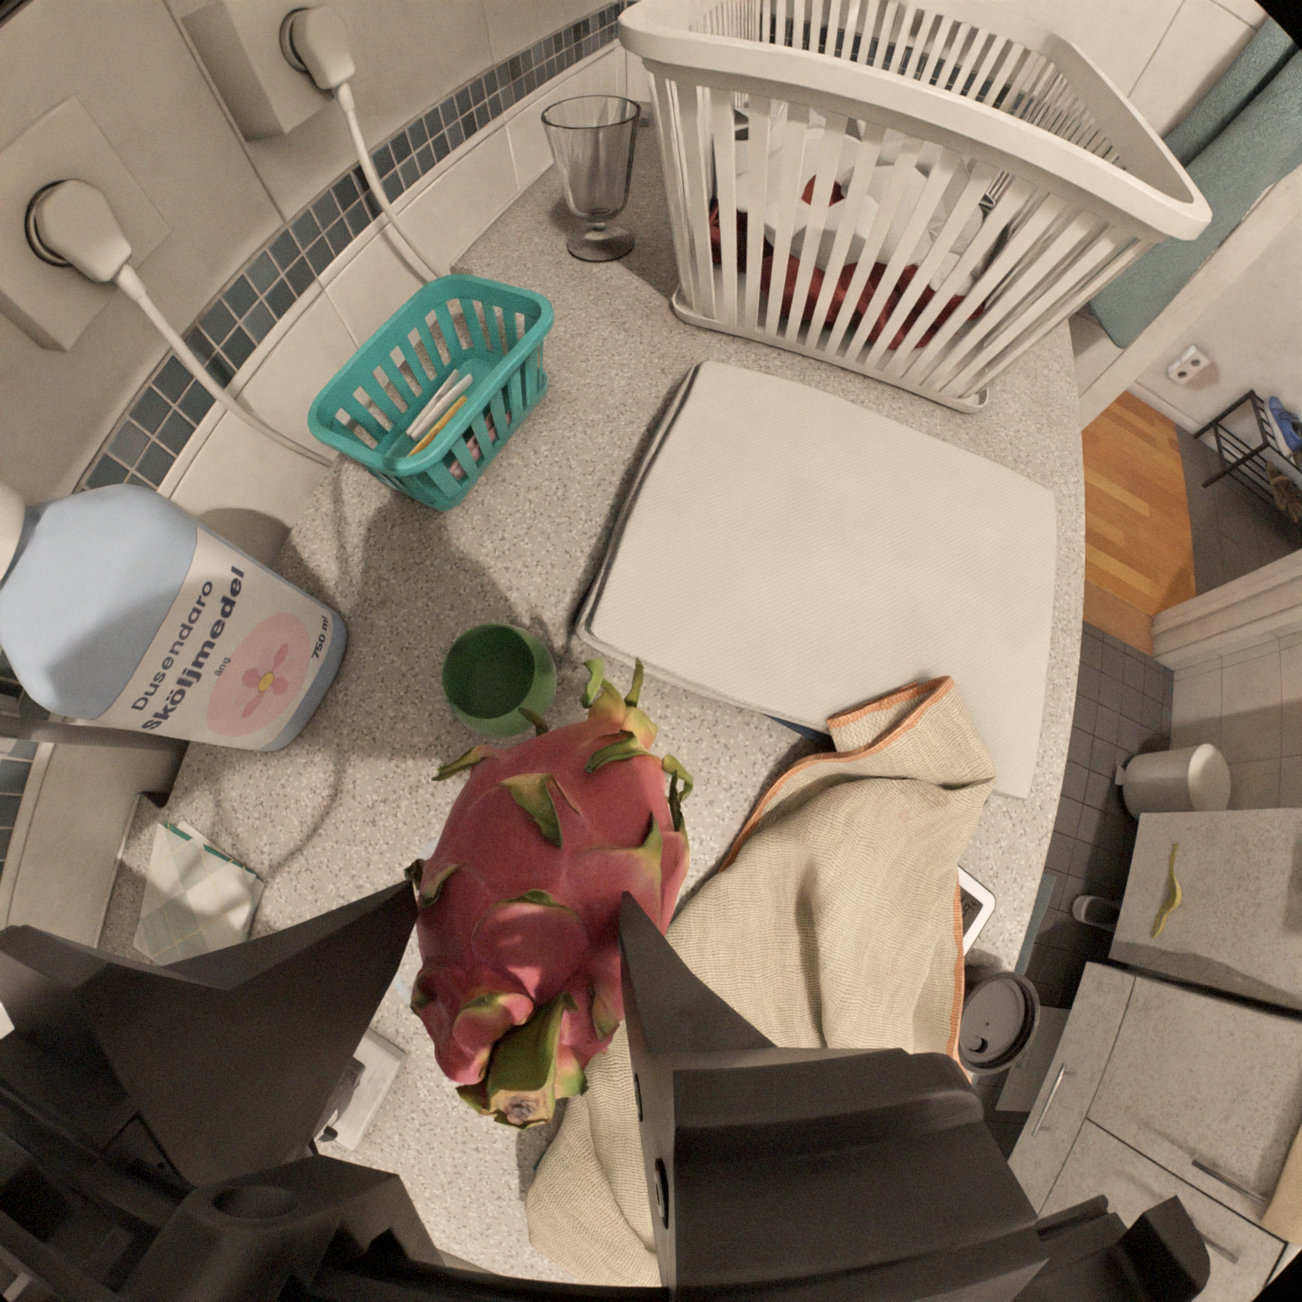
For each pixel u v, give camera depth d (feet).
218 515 1.054
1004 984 0.813
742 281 1.380
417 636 1.108
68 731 0.708
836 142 0.678
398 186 1.082
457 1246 0.734
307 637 0.943
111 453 0.728
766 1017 0.839
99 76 0.344
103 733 0.808
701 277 1.153
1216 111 0.719
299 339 1.065
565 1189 0.641
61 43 0.260
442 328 1.174
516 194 1.550
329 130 0.800
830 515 0.989
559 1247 0.607
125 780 0.967
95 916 0.903
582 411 1.256
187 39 0.420
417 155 1.071
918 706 0.827
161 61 0.411
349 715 1.064
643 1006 0.215
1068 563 1.127
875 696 0.895
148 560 0.548
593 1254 0.569
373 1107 0.797
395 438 1.229
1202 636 3.374
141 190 0.469
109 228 0.427
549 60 1.264
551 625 1.107
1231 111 0.681
